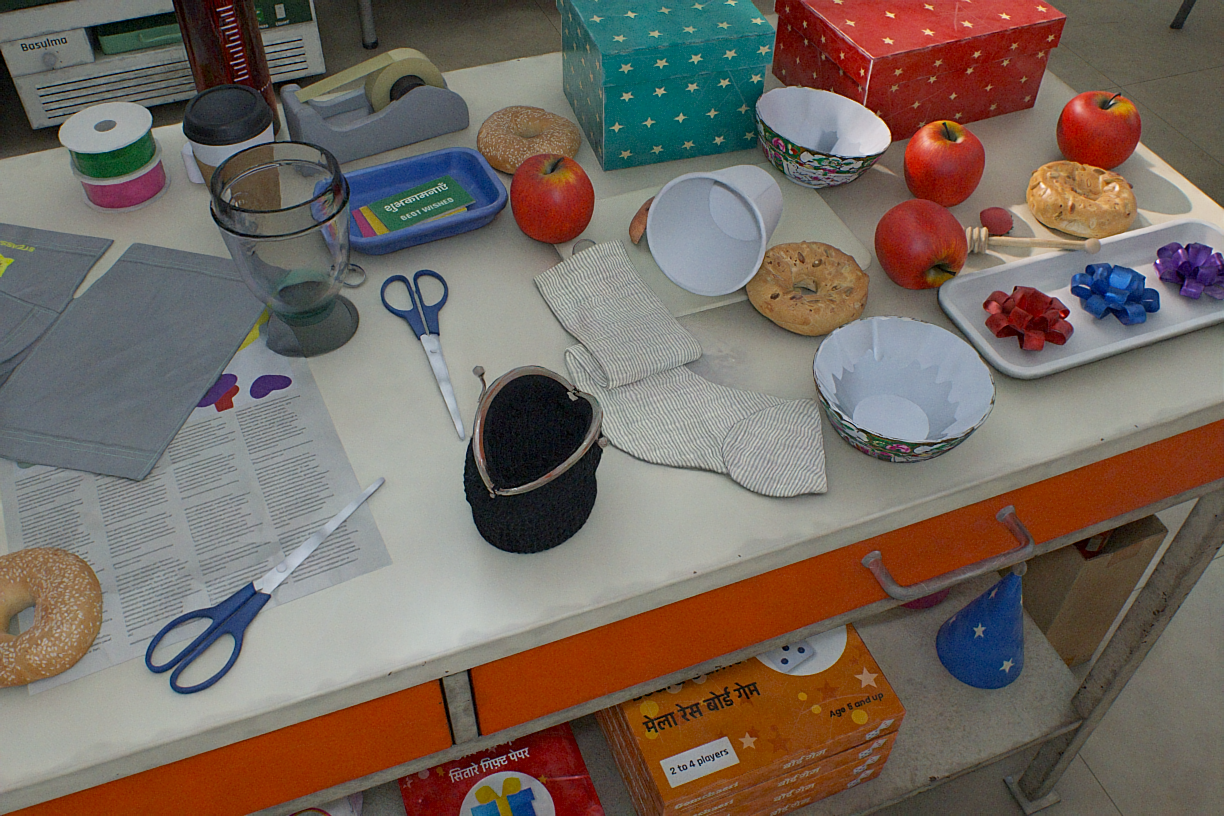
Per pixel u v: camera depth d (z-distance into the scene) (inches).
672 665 29.23
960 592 52.49
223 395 29.27
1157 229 33.62
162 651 23.85
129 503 26.68
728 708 41.96
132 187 34.63
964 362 27.96
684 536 26.21
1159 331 30.29
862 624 51.21
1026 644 50.49
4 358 29.57
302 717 23.58
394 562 25.59
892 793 45.47
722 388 29.43
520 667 26.44
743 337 31.07
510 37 107.54
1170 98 101.54
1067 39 109.13
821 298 30.73
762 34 34.43
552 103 39.63
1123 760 55.65
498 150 35.97
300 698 23.17
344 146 36.36
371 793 45.25
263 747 24.78
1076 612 53.86
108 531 26.08
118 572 25.26
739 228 33.43
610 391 29.31
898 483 27.41
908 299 32.30
